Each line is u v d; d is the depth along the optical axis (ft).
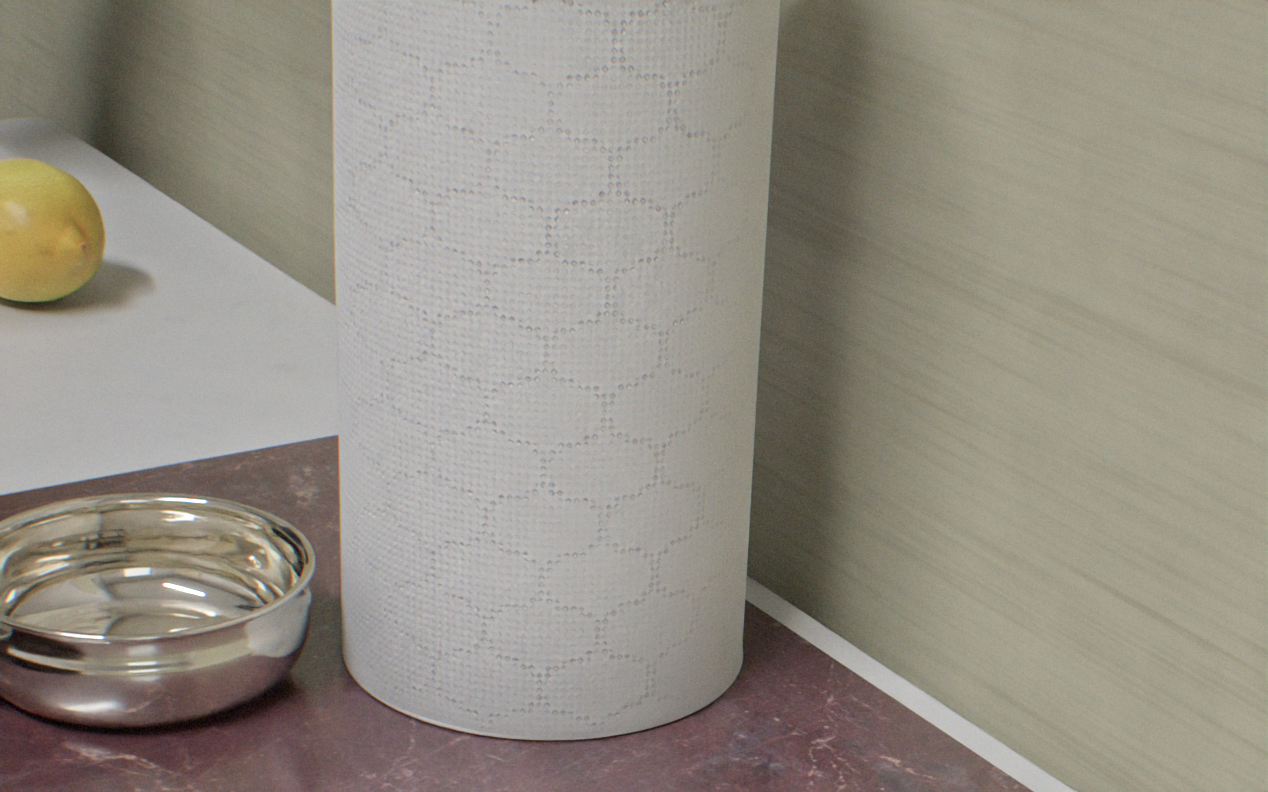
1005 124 2.196
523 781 2.128
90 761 2.098
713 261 2.082
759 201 2.131
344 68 2.033
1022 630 2.322
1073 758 2.302
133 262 3.241
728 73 2.023
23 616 2.287
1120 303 2.128
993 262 2.246
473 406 2.064
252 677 2.159
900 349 2.379
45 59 3.937
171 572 2.362
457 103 1.963
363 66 2.004
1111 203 2.111
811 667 2.362
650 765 2.170
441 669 2.175
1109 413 2.167
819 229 2.440
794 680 2.335
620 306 2.039
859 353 2.431
